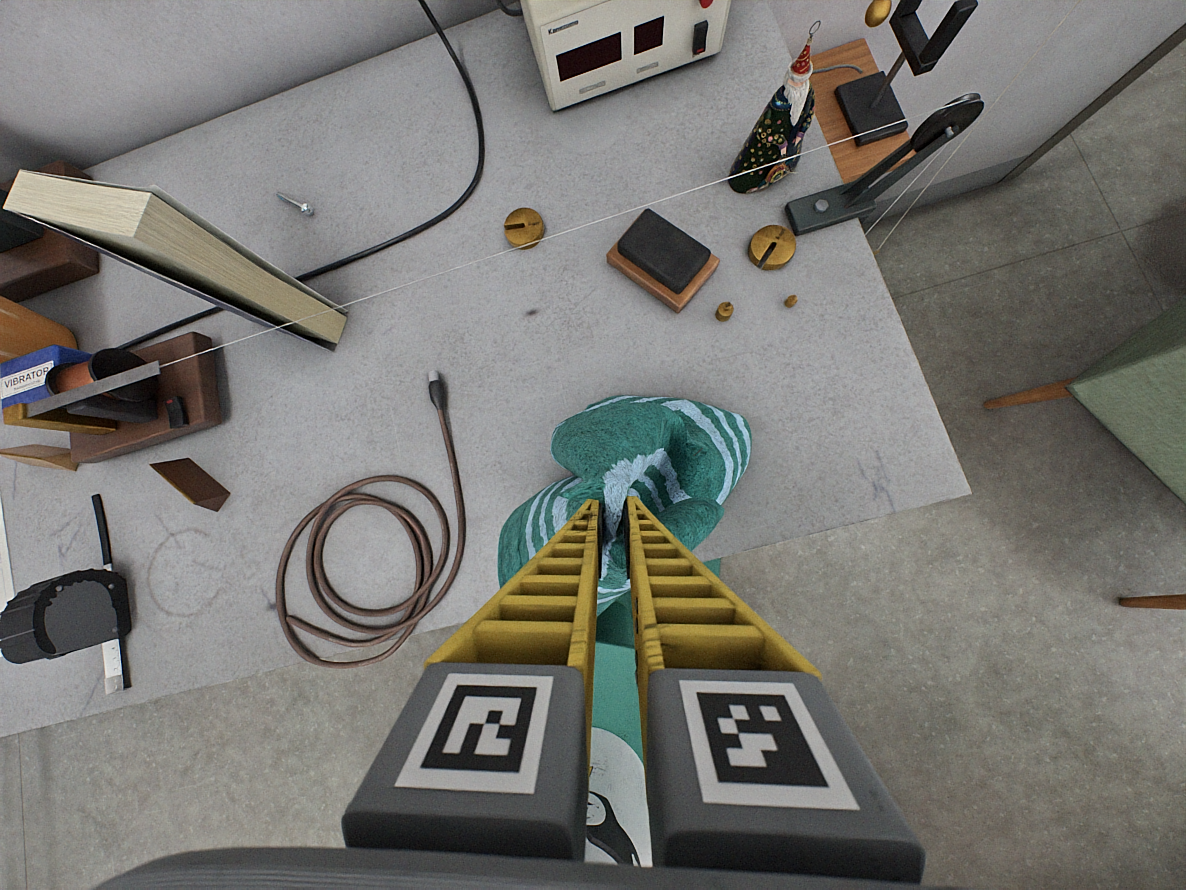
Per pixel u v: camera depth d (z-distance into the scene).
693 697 0.059
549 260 0.406
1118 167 1.104
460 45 0.451
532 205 0.415
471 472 0.389
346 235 0.438
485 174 0.427
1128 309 1.059
